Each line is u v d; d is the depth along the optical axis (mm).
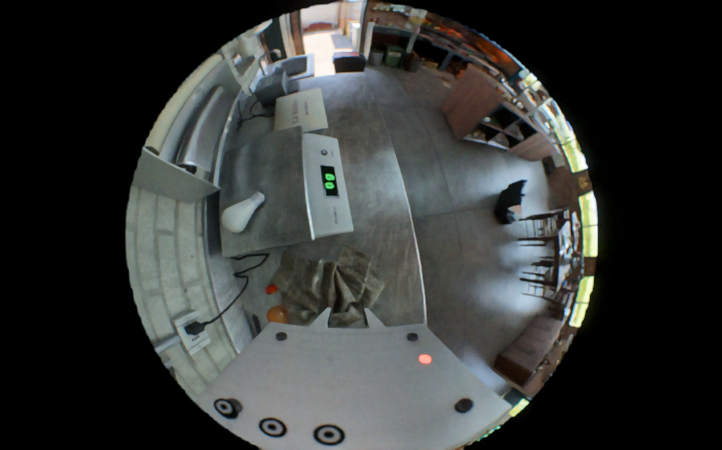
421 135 1432
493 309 1415
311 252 388
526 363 770
